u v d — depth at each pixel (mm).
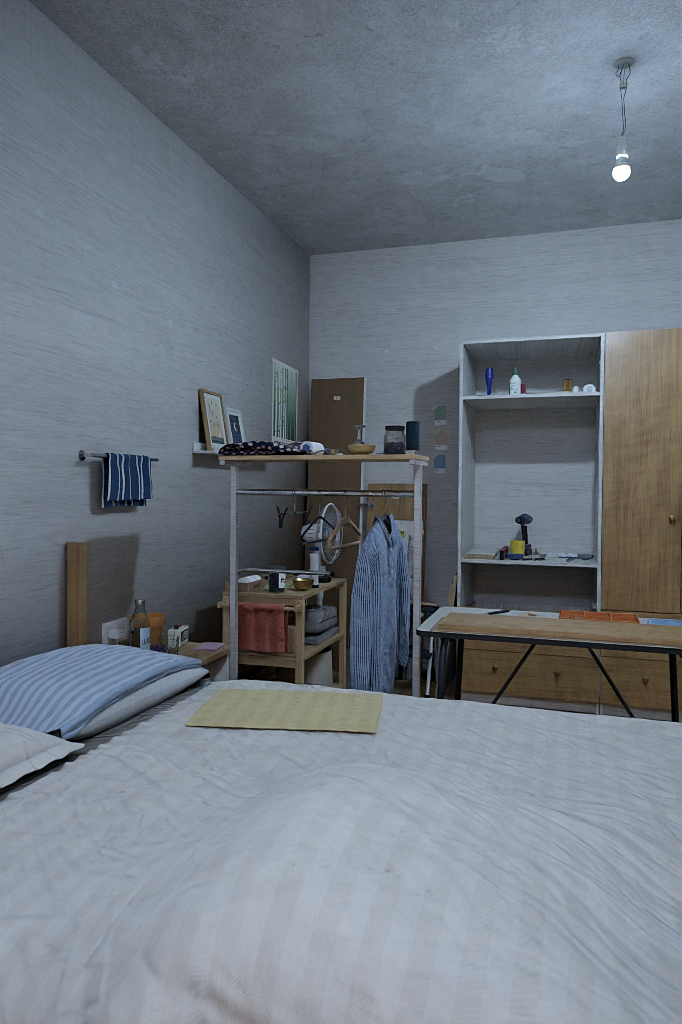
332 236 4575
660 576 3756
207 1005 801
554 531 4498
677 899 1090
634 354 3776
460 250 4644
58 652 2202
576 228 4414
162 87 2902
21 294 2379
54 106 2522
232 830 1063
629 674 3809
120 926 968
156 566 3170
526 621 2370
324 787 1110
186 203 3377
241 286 3943
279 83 2864
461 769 1601
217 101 3000
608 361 3814
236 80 2846
